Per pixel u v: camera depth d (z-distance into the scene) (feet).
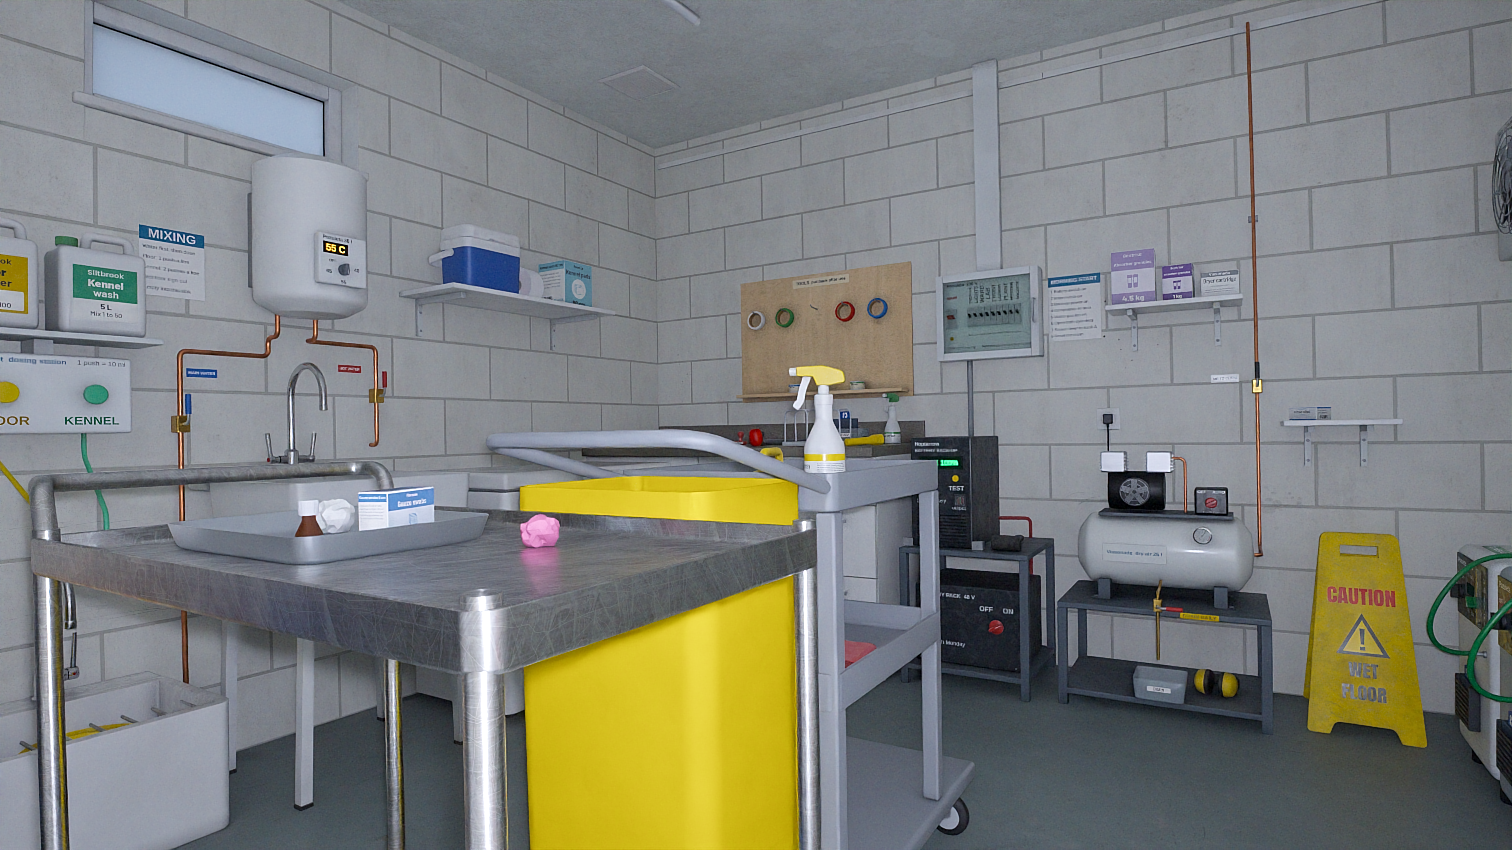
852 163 11.930
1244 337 9.292
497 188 10.922
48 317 6.520
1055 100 10.388
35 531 2.760
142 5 7.355
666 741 3.499
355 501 7.021
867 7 9.344
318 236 7.543
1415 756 7.302
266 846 6.069
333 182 7.728
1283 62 9.055
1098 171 10.120
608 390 12.808
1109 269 10.064
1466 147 8.205
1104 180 10.089
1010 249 10.714
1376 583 7.993
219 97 8.257
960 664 9.656
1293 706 8.695
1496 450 8.104
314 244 7.577
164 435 7.434
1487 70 8.106
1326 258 8.863
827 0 9.177
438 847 6.041
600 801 3.713
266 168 7.548
